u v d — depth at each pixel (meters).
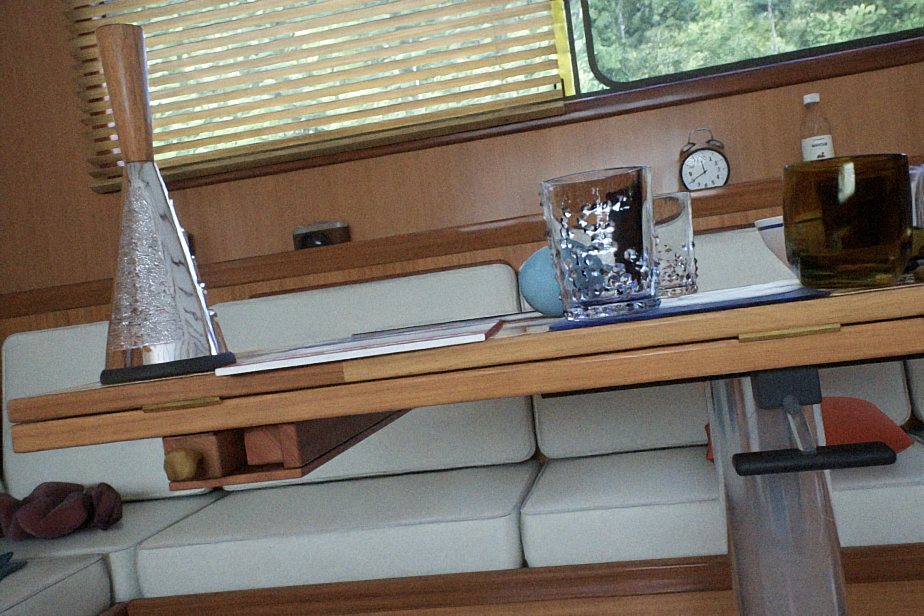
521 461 1.891
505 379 0.641
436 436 1.908
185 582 1.650
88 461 2.067
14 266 2.353
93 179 2.299
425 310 1.934
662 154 2.031
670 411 1.817
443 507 1.604
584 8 2.084
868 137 1.949
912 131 1.933
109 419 0.701
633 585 1.471
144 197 0.752
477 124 2.056
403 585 1.545
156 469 2.030
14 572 1.574
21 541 1.819
